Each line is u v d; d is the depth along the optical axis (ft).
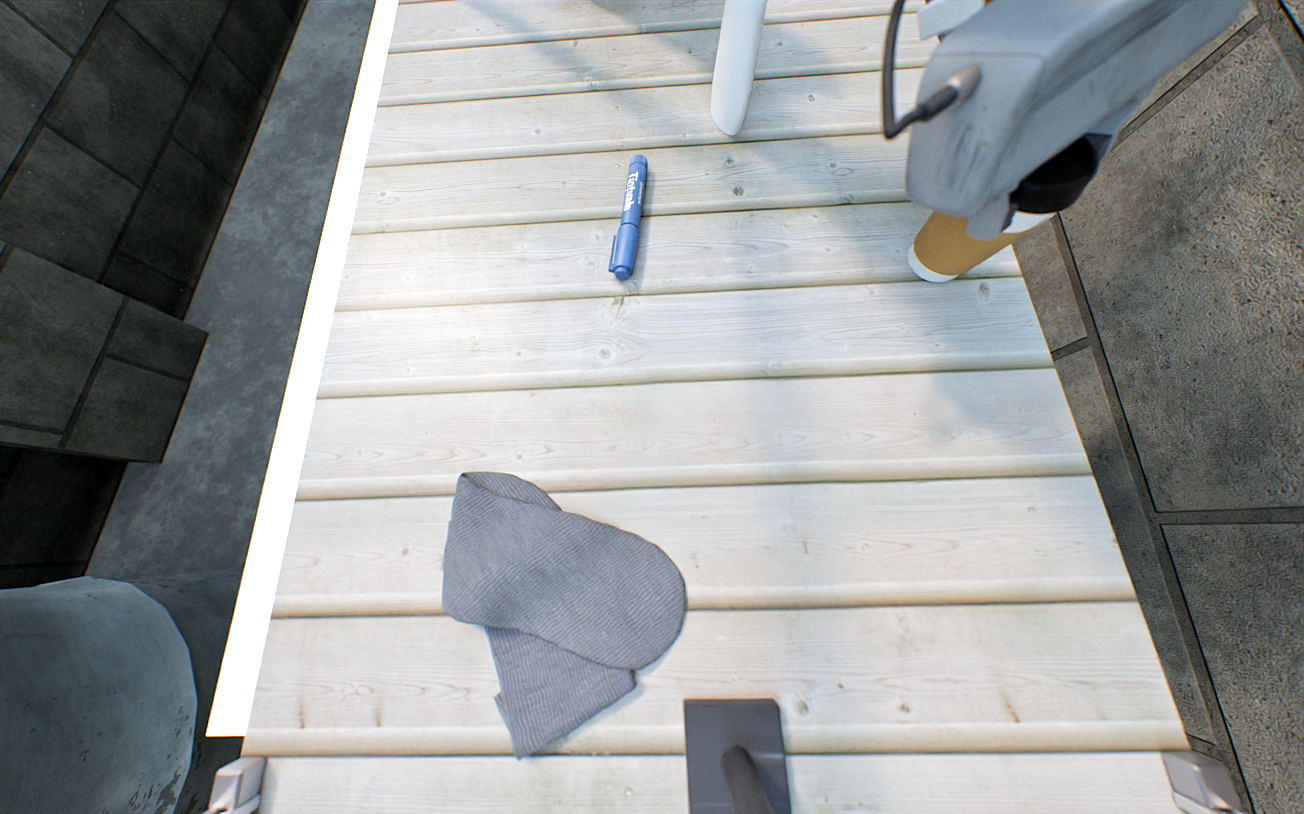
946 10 0.768
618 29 1.505
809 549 0.957
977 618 0.899
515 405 1.098
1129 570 1.444
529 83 1.447
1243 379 1.172
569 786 0.848
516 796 0.848
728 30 1.095
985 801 0.807
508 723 0.863
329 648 0.948
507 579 0.906
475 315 1.185
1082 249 1.622
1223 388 1.213
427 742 0.884
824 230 1.208
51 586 2.379
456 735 0.885
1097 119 0.711
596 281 1.197
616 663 0.874
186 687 2.313
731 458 1.028
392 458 1.073
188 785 2.263
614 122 1.374
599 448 1.052
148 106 3.878
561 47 1.492
